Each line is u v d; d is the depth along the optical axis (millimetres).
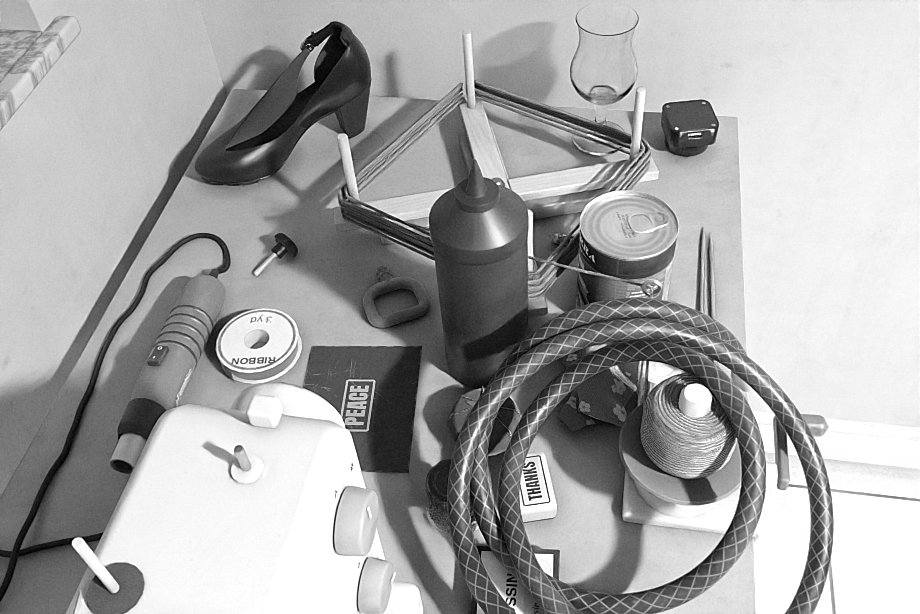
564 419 802
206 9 1165
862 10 1014
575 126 1013
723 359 718
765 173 1204
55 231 907
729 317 881
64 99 901
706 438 656
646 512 735
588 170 984
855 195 1205
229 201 1039
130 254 1052
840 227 1250
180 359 830
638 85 1138
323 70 1071
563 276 930
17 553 744
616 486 766
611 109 1172
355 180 928
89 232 966
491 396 702
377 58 1176
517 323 788
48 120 879
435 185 1036
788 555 1515
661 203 833
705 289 907
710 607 692
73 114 918
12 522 777
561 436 802
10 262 843
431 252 899
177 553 446
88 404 857
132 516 462
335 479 484
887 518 1548
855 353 1433
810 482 713
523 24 1102
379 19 1132
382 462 794
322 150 1091
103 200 987
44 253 892
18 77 805
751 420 648
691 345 715
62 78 895
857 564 1497
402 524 754
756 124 1150
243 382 862
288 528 452
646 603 649
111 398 860
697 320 726
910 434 1543
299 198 1035
